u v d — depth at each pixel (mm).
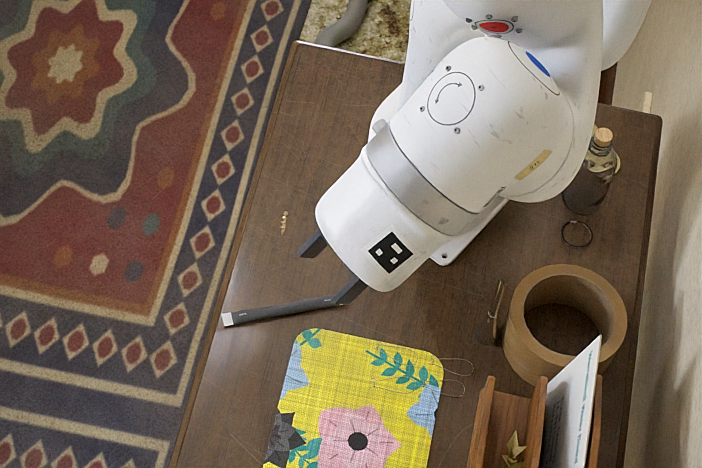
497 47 883
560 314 1352
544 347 1278
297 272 1356
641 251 1394
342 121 1449
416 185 888
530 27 924
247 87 2442
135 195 2315
